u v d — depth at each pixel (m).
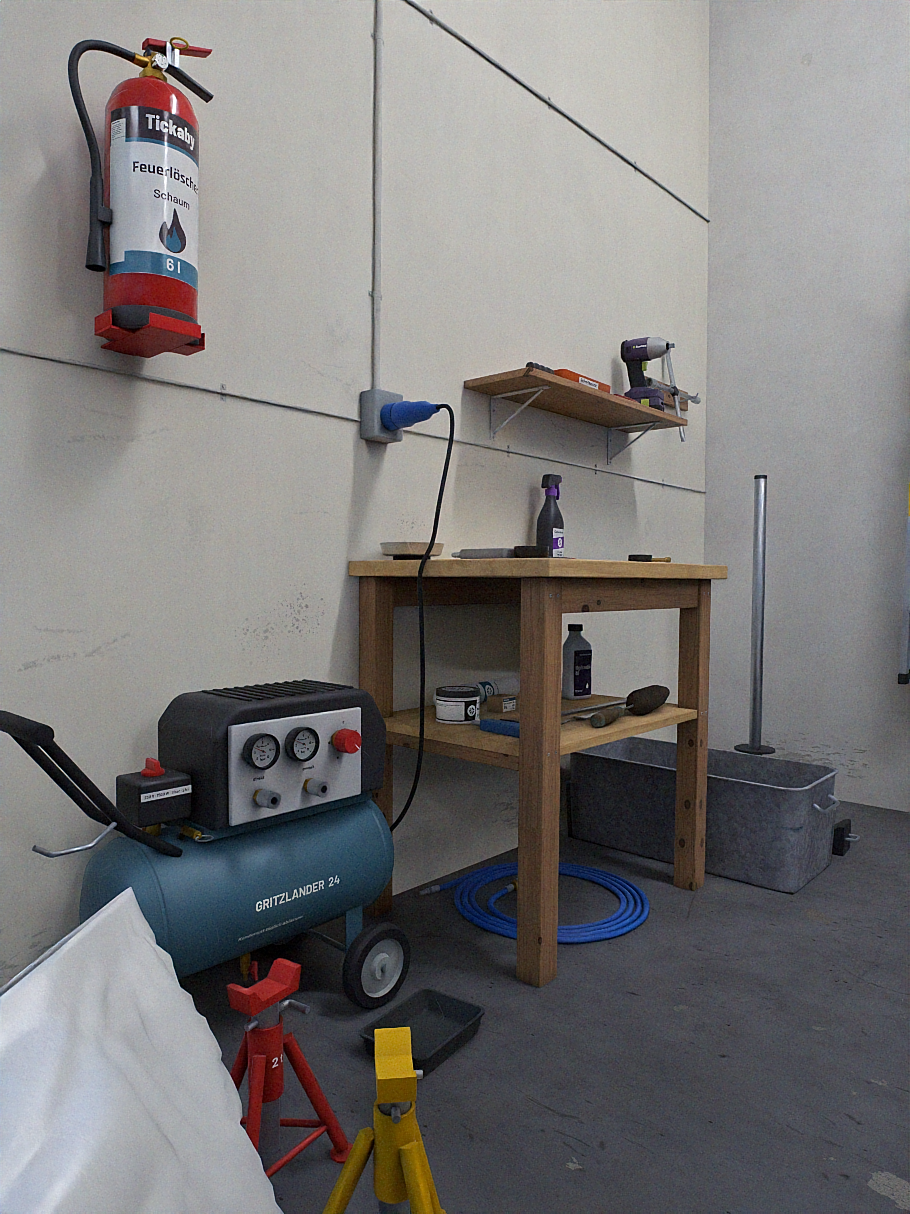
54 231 1.326
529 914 1.527
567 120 2.403
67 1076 0.452
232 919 1.258
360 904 1.493
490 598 2.114
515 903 1.919
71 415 1.359
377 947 1.439
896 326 2.679
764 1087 1.213
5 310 1.275
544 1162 1.053
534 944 1.520
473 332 2.116
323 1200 0.983
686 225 2.987
